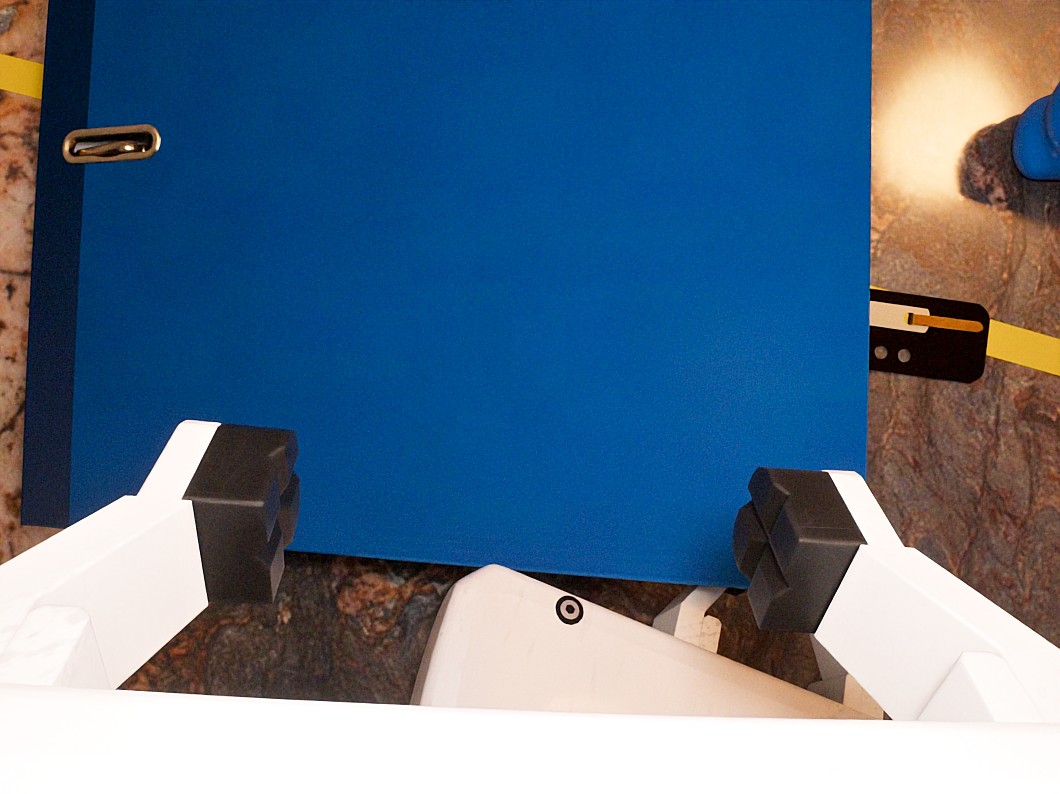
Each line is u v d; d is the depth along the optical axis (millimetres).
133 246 257
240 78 249
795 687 215
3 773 50
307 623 315
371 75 238
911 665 92
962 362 314
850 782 58
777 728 63
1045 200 316
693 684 206
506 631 199
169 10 256
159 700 57
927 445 314
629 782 56
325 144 241
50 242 265
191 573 91
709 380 212
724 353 211
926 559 95
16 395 318
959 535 313
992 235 316
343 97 240
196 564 91
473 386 228
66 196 264
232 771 53
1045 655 82
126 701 57
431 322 231
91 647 71
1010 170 317
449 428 229
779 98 210
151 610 87
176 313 252
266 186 246
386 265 235
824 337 206
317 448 239
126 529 81
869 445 315
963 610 87
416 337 232
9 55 322
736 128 212
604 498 218
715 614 313
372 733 57
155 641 89
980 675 78
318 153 242
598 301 220
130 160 258
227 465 92
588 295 221
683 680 205
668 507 214
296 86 244
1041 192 316
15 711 54
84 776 51
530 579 210
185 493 87
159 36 257
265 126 246
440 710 61
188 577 91
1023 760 62
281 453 97
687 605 225
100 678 74
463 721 59
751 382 210
